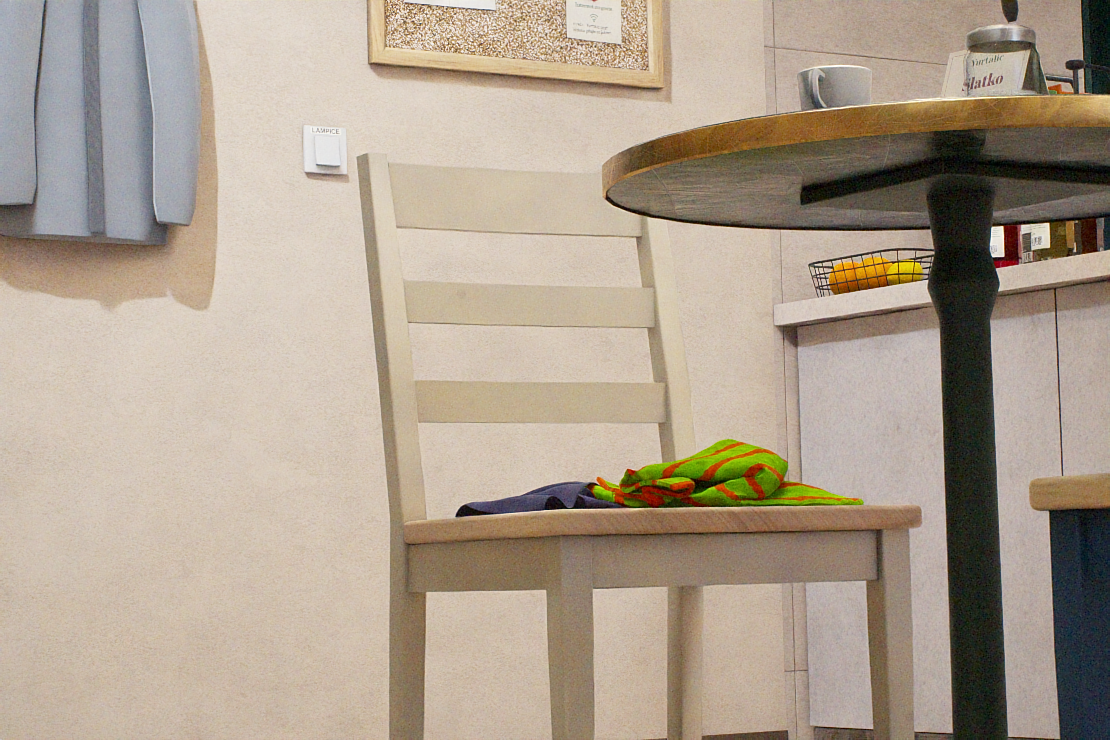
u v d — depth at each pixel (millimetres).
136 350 4536
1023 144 2177
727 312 5186
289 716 4634
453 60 4881
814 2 5355
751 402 5200
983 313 2362
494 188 3064
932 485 4911
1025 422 4705
